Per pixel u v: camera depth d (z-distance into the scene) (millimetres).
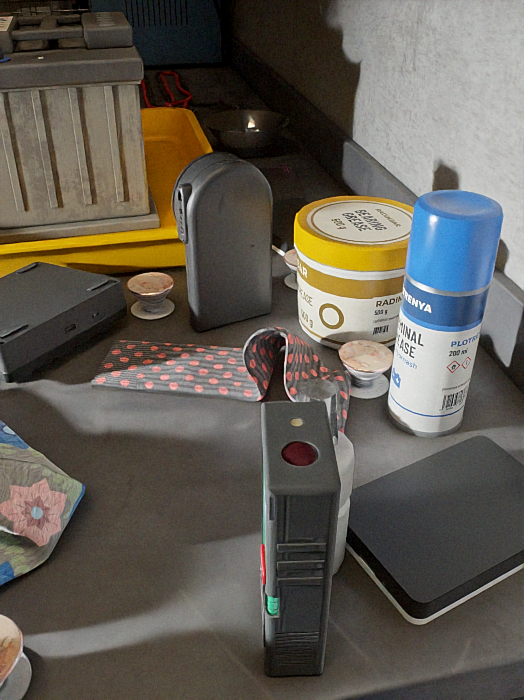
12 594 336
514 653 309
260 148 916
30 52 642
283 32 1034
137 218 701
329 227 492
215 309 536
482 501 366
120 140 658
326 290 492
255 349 463
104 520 378
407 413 434
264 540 295
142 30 1360
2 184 652
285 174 861
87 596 336
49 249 588
